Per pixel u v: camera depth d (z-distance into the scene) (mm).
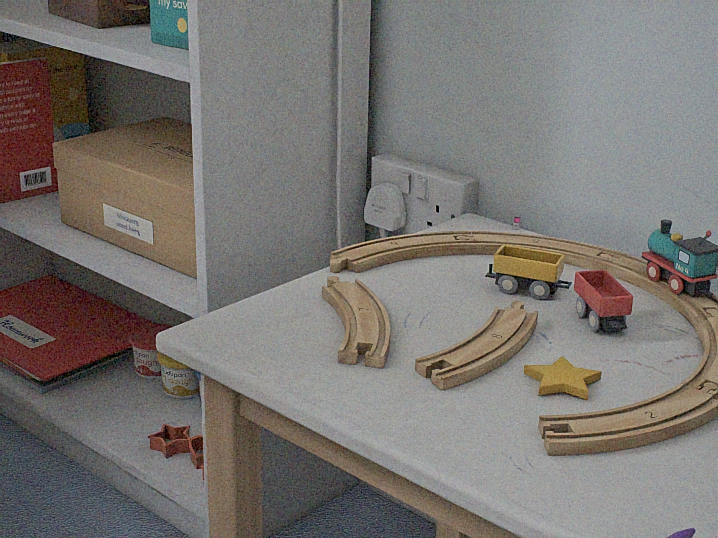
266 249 1357
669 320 1081
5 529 1519
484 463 844
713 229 1165
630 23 1166
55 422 1644
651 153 1190
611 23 1180
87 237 1522
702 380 946
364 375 966
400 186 1397
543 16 1234
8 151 1618
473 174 1359
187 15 1276
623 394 946
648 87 1171
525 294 1129
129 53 1284
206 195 1262
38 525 1529
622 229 1239
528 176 1305
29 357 1728
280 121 1315
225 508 1086
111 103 1785
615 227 1244
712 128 1136
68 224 1555
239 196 1300
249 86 1264
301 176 1367
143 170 1425
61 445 1689
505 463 845
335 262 1165
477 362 973
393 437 875
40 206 1628
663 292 1120
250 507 1095
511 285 1123
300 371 971
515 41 1267
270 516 1505
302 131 1346
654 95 1169
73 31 1379
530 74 1266
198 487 1482
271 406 943
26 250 1995
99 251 1477
